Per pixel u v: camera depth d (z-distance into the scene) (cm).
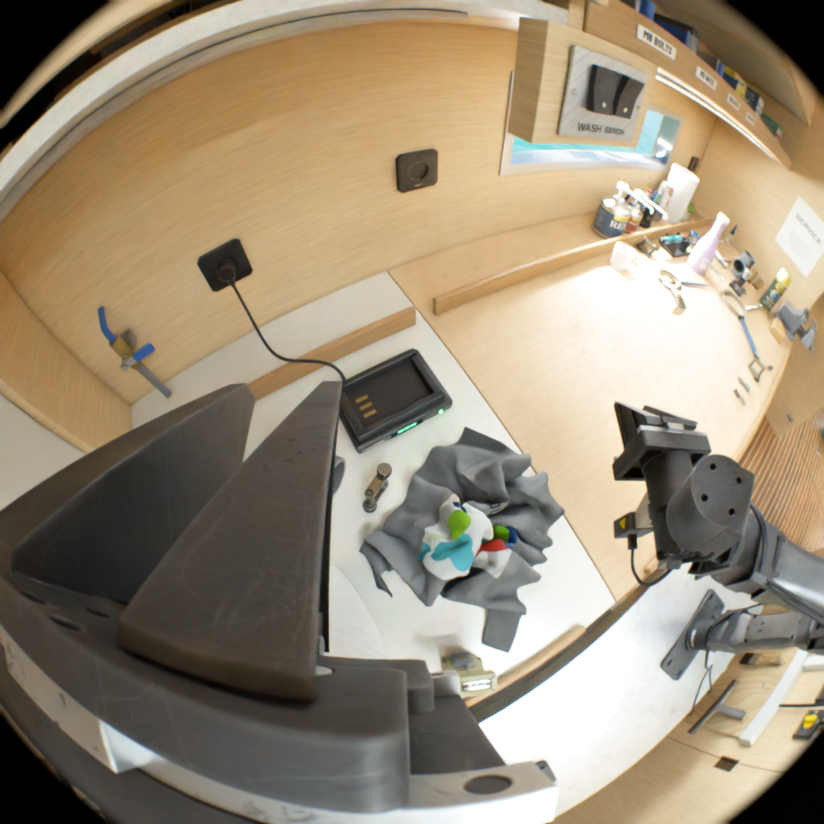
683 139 66.5
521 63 12.3
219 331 61.5
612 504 49.8
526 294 69.2
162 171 30.1
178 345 57.4
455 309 67.2
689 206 87.0
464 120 47.3
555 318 66.4
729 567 18.3
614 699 37.2
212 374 61.8
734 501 17.0
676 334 65.6
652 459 29.1
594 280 72.1
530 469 52.9
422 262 73.6
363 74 32.8
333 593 40.1
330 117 37.7
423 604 44.4
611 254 77.4
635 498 50.0
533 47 10.6
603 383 59.6
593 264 74.9
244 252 50.0
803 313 59.4
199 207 39.0
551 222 82.6
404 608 44.2
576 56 10.4
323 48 26.1
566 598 43.8
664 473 27.2
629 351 63.0
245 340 65.2
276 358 62.9
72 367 39.3
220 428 8.9
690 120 57.6
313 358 58.0
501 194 68.0
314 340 64.4
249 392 11.0
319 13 7.9
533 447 54.5
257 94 28.5
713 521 17.0
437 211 65.2
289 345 64.1
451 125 47.5
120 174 25.4
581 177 72.0
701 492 18.6
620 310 68.1
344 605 39.5
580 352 62.7
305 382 60.4
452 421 56.7
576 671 41.0
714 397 58.2
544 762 32.0
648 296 70.8
